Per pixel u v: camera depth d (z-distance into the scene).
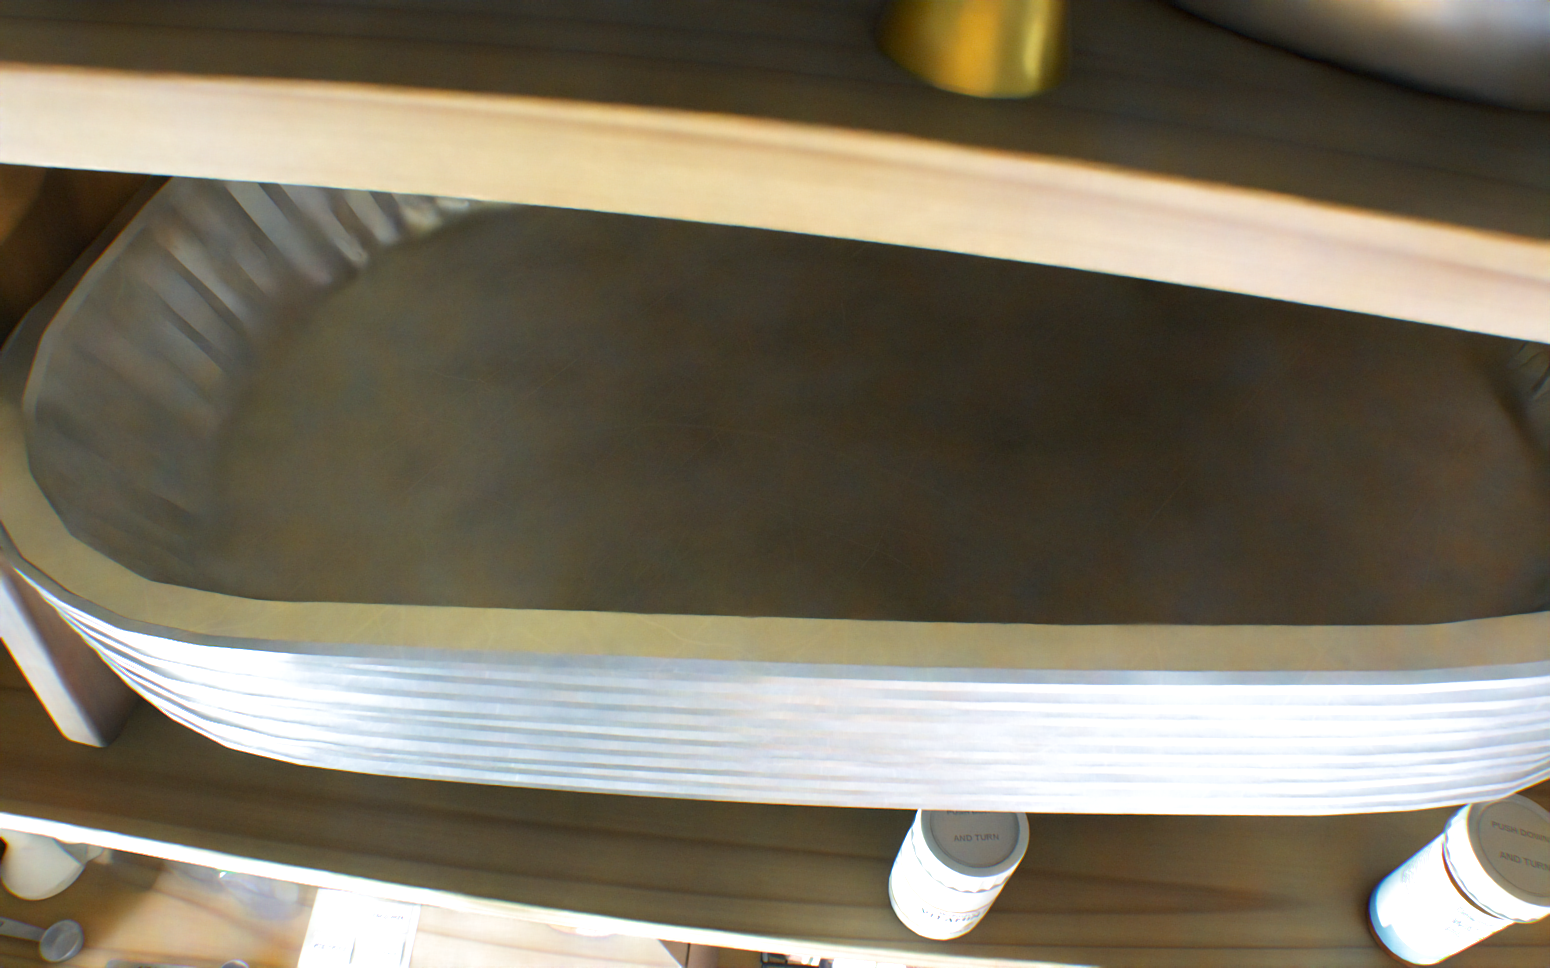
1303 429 0.325
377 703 0.224
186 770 0.429
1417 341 0.350
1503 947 0.418
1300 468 0.314
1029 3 0.149
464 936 0.706
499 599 0.305
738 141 0.148
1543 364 0.320
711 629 0.206
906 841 0.394
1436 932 0.385
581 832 0.429
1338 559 0.290
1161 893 0.428
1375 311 0.159
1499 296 0.154
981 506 0.314
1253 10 0.176
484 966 0.694
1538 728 0.197
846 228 0.158
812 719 0.209
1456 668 0.183
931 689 0.196
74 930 0.674
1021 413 0.340
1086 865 0.435
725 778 0.234
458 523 0.326
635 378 0.366
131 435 0.315
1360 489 0.307
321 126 0.151
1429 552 0.289
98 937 0.676
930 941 0.409
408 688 0.216
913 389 0.351
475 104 0.147
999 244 0.157
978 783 0.224
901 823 0.443
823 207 0.156
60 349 0.300
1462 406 0.327
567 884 0.414
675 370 0.367
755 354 0.369
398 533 0.325
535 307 0.399
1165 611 0.284
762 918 0.411
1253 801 0.222
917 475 0.325
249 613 0.219
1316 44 0.174
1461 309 0.156
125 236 0.334
